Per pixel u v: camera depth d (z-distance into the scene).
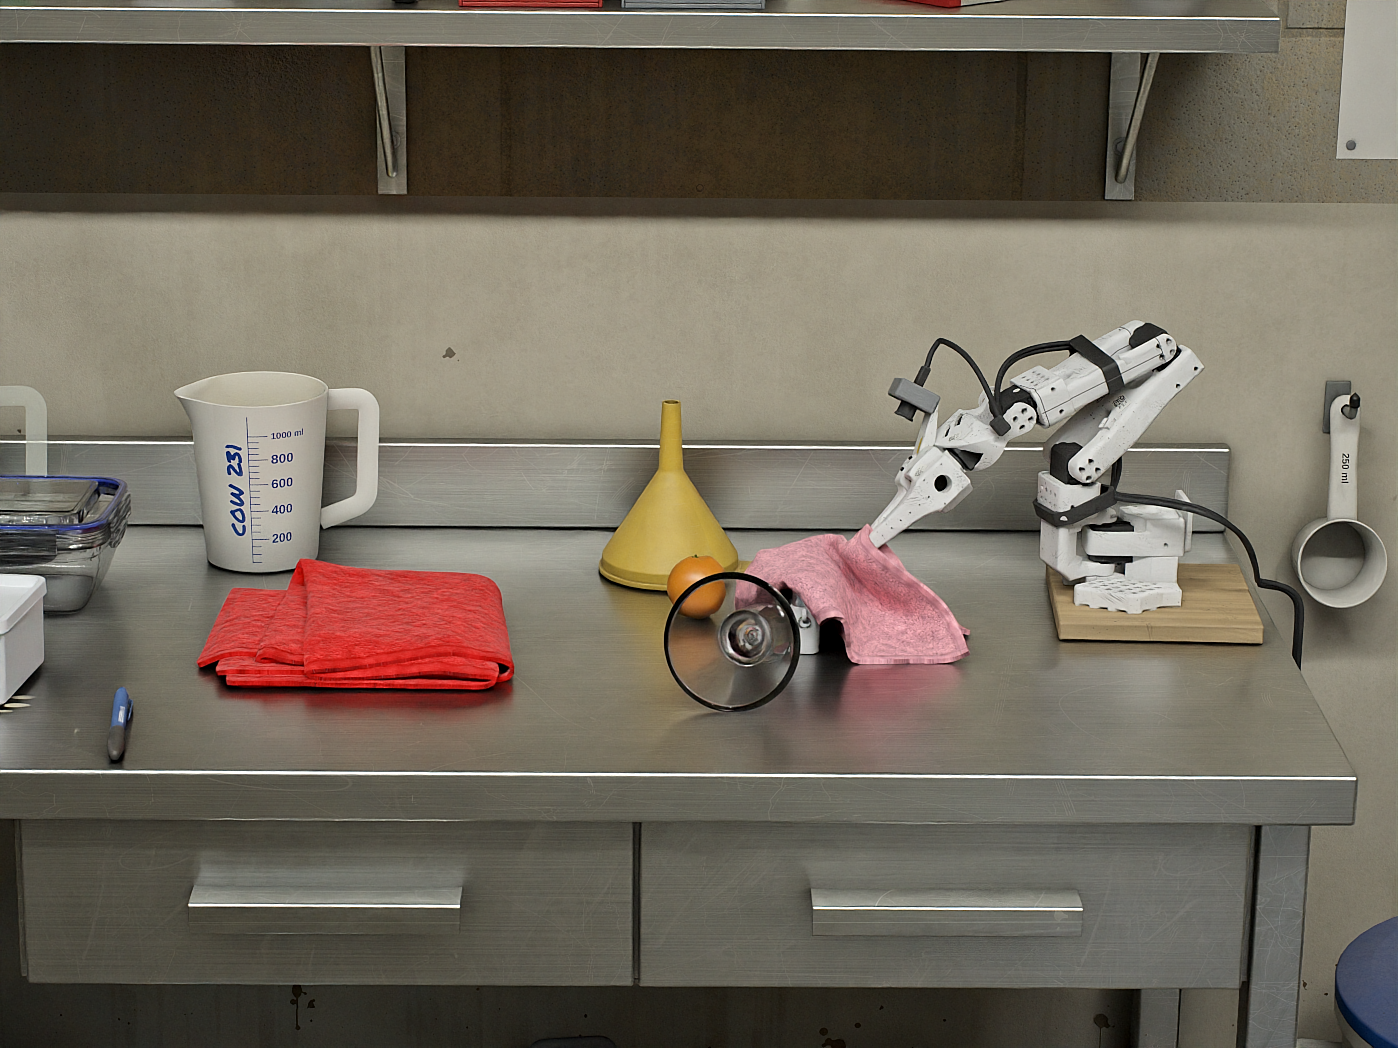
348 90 2.932
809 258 2.981
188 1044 3.197
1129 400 2.758
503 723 2.553
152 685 2.626
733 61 2.929
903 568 2.730
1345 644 3.093
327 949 2.523
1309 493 3.050
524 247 2.975
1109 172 2.957
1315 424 3.031
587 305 2.991
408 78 2.929
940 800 2.467
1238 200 2.970
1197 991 3.194
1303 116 2.949
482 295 2.987
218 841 2.497
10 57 2.920
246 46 2.920
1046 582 2.897
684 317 2.995
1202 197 2.969
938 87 2.937
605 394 3.015
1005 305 2.995
